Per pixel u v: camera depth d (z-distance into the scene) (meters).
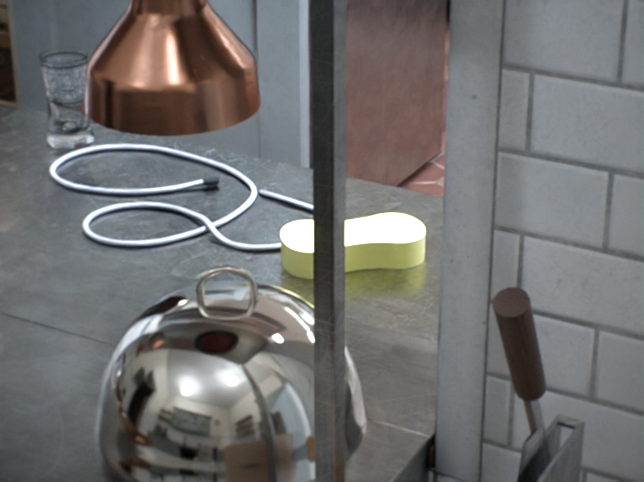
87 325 1.648
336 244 1.166
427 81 4.337
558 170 1.262
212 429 1.336
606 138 1.229
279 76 3.539
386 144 4.171
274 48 3.516
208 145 3.738
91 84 1.271
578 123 1.236
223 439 1.336
